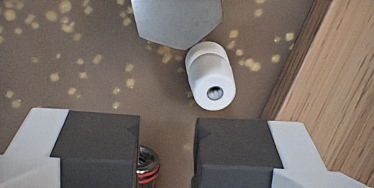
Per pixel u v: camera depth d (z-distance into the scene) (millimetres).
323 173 67
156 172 303
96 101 304
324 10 275
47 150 68
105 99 304
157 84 303
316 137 306
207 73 269
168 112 312
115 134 74
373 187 327
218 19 224
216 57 279
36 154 67
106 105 306
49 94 299
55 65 291
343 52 283
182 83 304
